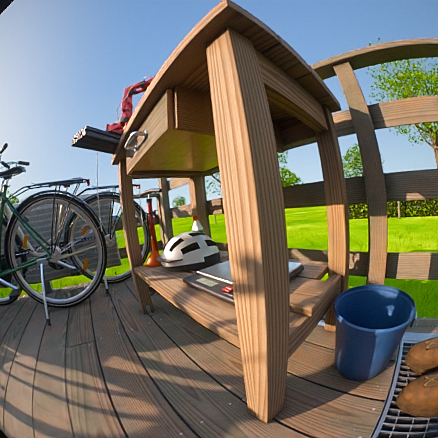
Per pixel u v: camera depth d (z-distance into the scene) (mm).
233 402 322
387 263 507
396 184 459
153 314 811
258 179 212
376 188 470
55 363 340
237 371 439
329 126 470
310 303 353
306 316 341
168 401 323
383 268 471
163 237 1745
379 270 482
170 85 341
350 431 149
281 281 240
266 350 224
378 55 327
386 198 495
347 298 443
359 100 441
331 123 473
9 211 651
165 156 572
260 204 212
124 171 780
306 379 360
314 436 175
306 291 411
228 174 236
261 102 226
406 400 125
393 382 218
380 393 210
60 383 262
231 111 216
